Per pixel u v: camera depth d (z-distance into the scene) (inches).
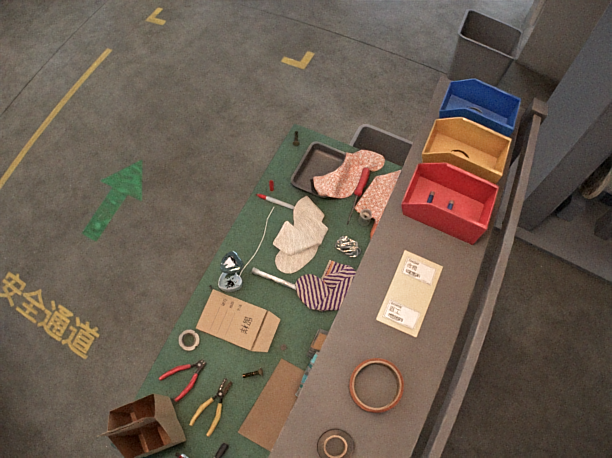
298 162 56.33
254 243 51.73
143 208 88.25
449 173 33.14
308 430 27.40
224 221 87.43
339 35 109.56
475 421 72.53
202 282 49.67
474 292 82.44
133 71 103.78
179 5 114.46
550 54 100.61
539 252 86.06
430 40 110.06
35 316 78.20
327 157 56.67
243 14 112.56
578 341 78.35
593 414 72.25
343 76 103.54
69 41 109.28
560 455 69.31
